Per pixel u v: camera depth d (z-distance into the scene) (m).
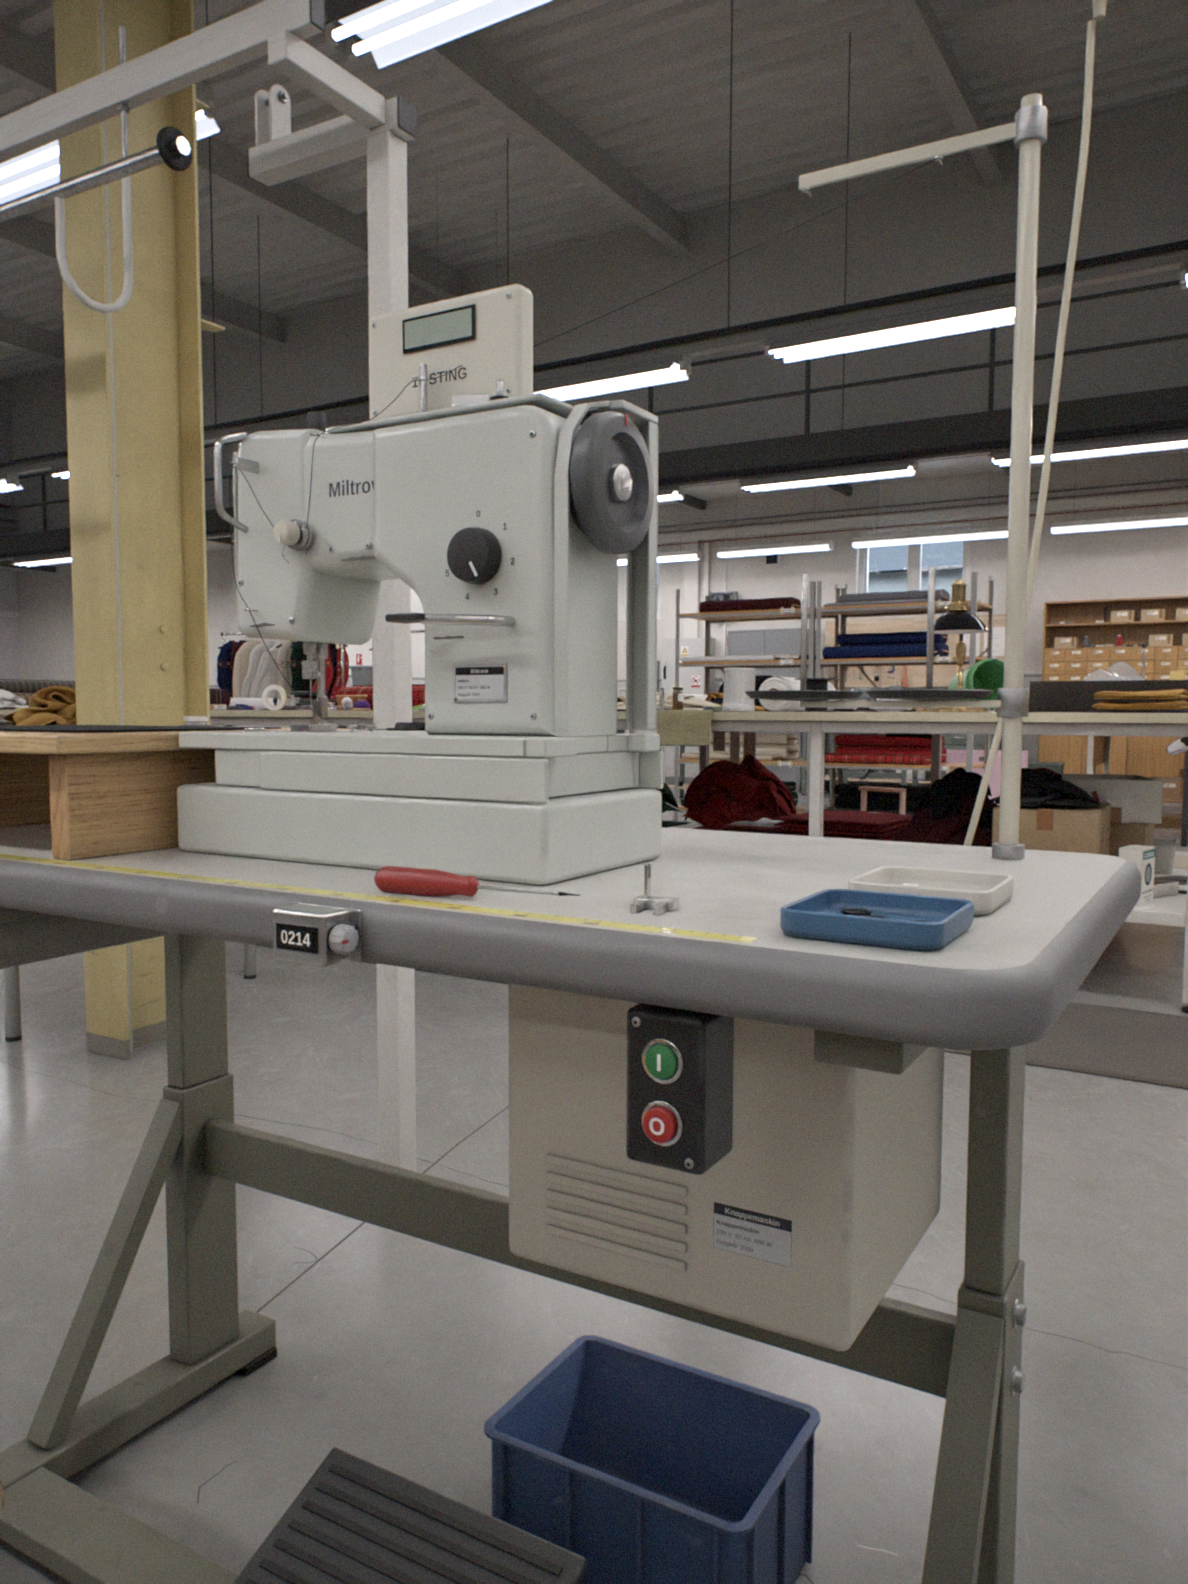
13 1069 2.872
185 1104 1.456
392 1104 2.072
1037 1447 1.407
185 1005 1.455
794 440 11.347
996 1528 0.957
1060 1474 1.357
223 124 11.232
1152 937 4.579
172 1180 1.473
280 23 1.754
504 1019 3.346
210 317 15.473
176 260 3.072
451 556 0.854
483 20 3.161
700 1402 1.285
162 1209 2.070
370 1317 1.704
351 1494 1.105
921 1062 0.907
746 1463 1.260
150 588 3.044
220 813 0.972
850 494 12.459
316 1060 2.951
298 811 0.925
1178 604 10.938
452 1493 1.322
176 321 3.080
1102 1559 1.221
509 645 0.852
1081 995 3.643
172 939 1.450
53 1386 1.340
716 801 5.484
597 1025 0.853
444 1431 1.435
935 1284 1.806
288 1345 1.629
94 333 2.829
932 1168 0.953
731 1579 1.051
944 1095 2.693
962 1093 2.707
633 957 0.632
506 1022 3.314
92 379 2.844
